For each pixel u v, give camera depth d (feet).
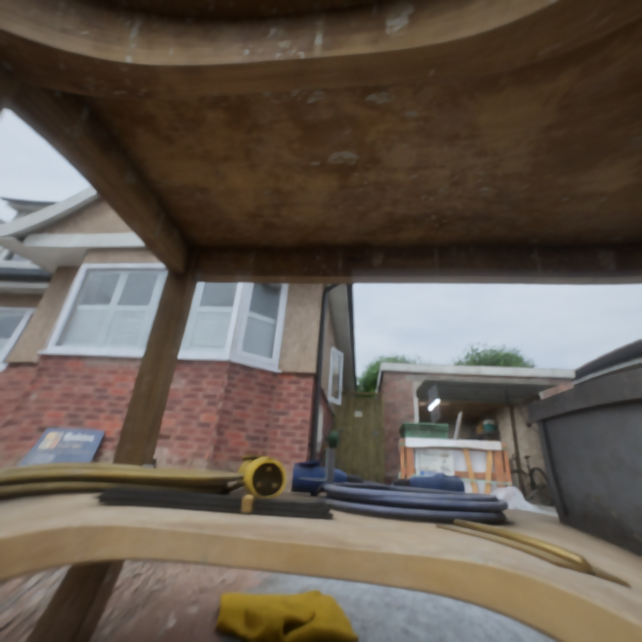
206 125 1.968
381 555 0.637
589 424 1.459
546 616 0.593
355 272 2.824
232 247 3.060
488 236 2.681
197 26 1.503
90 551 0.697
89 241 15.589
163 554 0.676
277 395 13.454
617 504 1.376
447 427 15.283
